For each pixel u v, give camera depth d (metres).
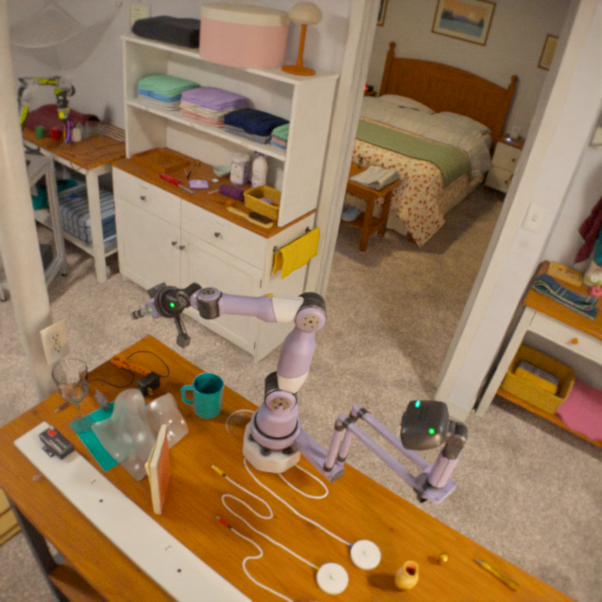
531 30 4.617
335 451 1.061
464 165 4.291
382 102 5.144
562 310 2.155
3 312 2.787
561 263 2.509
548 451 2.469
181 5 2.511
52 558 1.466
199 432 1.273
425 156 4.030
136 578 0.950
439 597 0.993
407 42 5.389
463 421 2.571
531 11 4.539
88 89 3.236
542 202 1.912
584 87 1.652
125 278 3.173
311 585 0.989
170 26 2.240
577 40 1.589
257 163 2.523
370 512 1.147
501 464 2.372
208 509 1.102
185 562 0.977
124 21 2.790
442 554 1.040
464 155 4.338
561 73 1.666
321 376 2.726
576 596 1.838
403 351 2.981
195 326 2.923
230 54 2.016
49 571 1.479
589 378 2.662
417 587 1.007
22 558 1.710
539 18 4.525
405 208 3.873
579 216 2.361
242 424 1.313
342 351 2.913
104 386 1.351
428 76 5.364
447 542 1.101
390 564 1.045
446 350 3.039
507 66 4.901
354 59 2.101
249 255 2.388
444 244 4.165
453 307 3.426
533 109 4.934
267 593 0.964
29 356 1.308
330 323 3.110
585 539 2.061
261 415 1.161
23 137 2.925
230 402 1.369
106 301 2.998
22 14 2.945
